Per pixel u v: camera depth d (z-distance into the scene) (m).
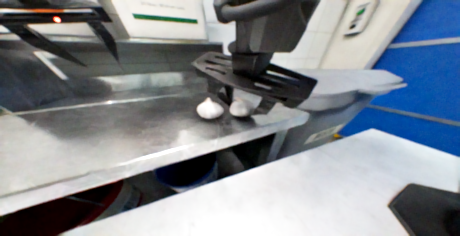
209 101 0.205
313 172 0.219
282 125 0.209
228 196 0.185
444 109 0.627
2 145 0.165
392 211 0.157
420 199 0.165
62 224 0.424
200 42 0.341
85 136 0.179
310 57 0.864
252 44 0.072
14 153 0.148
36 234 0.361
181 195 0.189
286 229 0.146
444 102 0.620
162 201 0.182
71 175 0.113
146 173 0.680
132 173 0.138
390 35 0.639
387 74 0.367
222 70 0.131
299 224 0.150
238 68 0.114
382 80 0.335
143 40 0.292
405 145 0.277
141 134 0.178
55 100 0.382
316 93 0.259
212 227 0.151
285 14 0.056
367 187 0.190
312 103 0.280
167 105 0.307
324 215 0.158
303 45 0.774
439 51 0.589
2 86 0.280
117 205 0.411
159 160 0.142
